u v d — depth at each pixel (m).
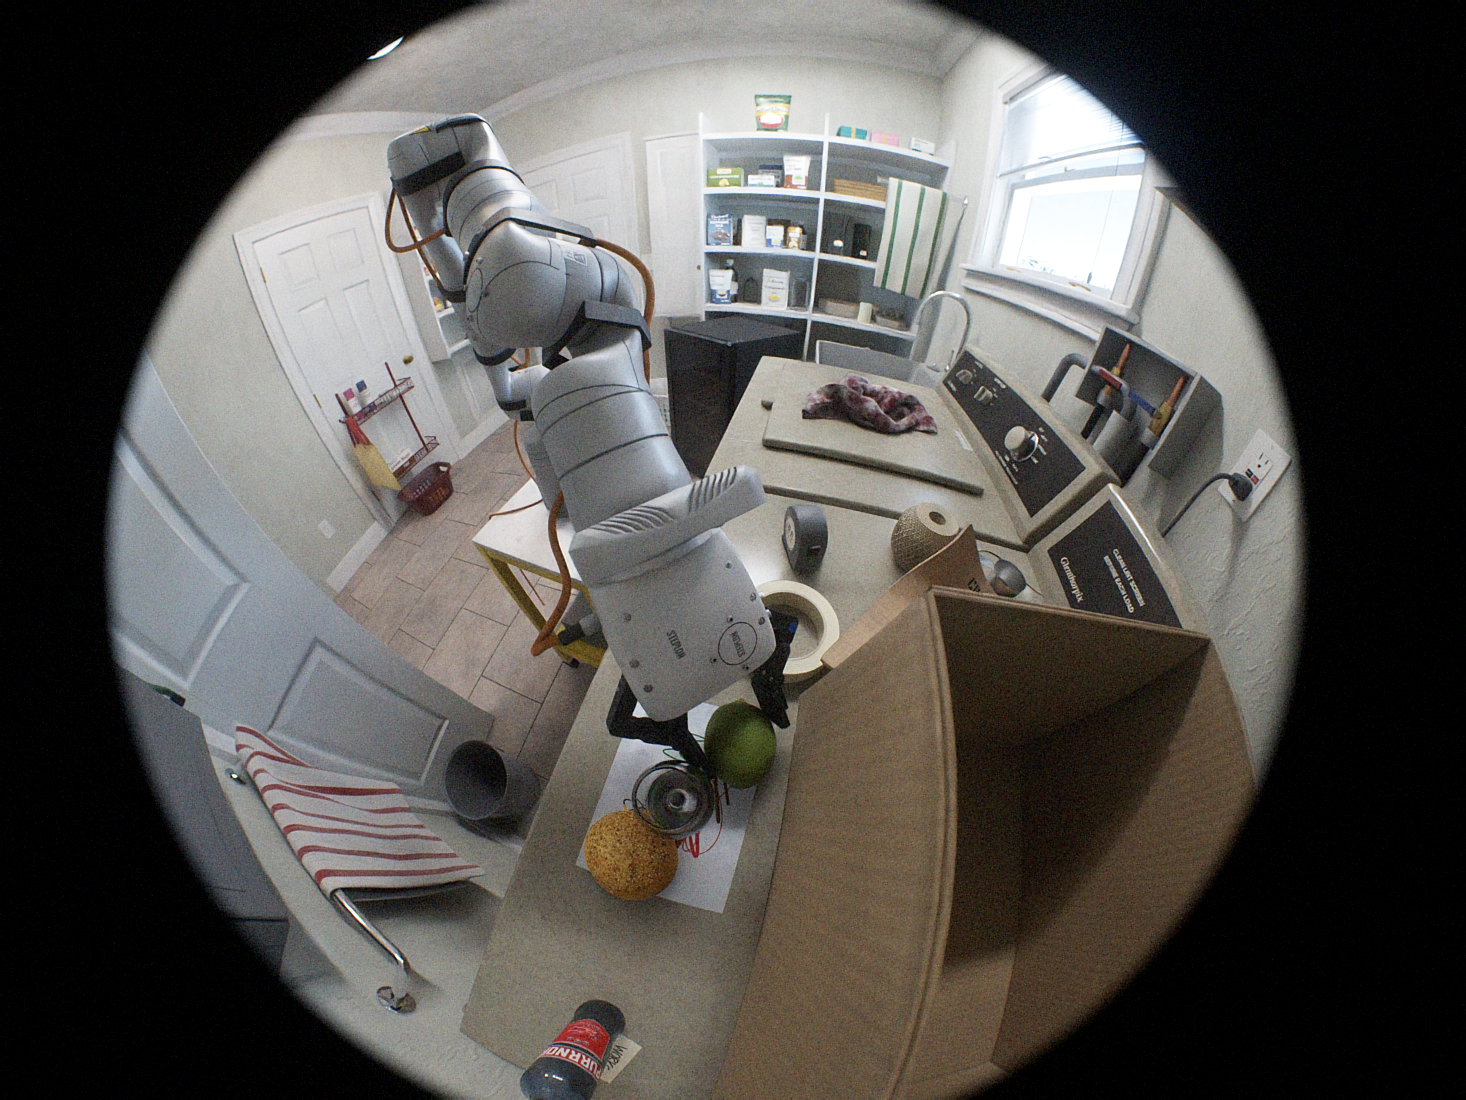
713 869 0.208
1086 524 0.307
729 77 0.756
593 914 0.178
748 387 0.768
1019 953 0.101
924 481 0.530
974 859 0.180
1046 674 0.129
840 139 0.814
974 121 0.431
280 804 0.166
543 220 0.128
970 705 0.172
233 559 0.253
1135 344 0.242
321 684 0.443
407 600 1.445
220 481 0.211
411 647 1.271
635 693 0.192
